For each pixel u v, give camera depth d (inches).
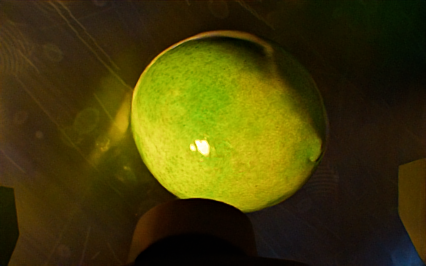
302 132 8.19
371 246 11.24
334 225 11.03
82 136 9.86
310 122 8.26
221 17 10.12
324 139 8.40
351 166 10.96
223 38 8.55
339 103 10.76
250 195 8.41
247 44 8.44
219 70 8.19
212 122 8.07
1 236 5.64
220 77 8.14
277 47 8.60
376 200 11.15
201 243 2.01
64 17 9.59
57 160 9.82
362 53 10.73
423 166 5.28
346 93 10.76
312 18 10.46
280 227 10.82
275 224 10.79
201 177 8.34
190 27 10.03
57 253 10.01
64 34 9.62
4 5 9.37
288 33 10.40
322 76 10.63
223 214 2.20
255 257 2.01
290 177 8.35
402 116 11.05
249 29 10.25
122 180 10.11
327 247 11.06
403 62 10.92
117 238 10.21
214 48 8.40
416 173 5.44
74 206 9.98
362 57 10.74
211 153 8.14
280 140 8.09
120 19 9.78
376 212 11.18
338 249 11.11
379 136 11.00
